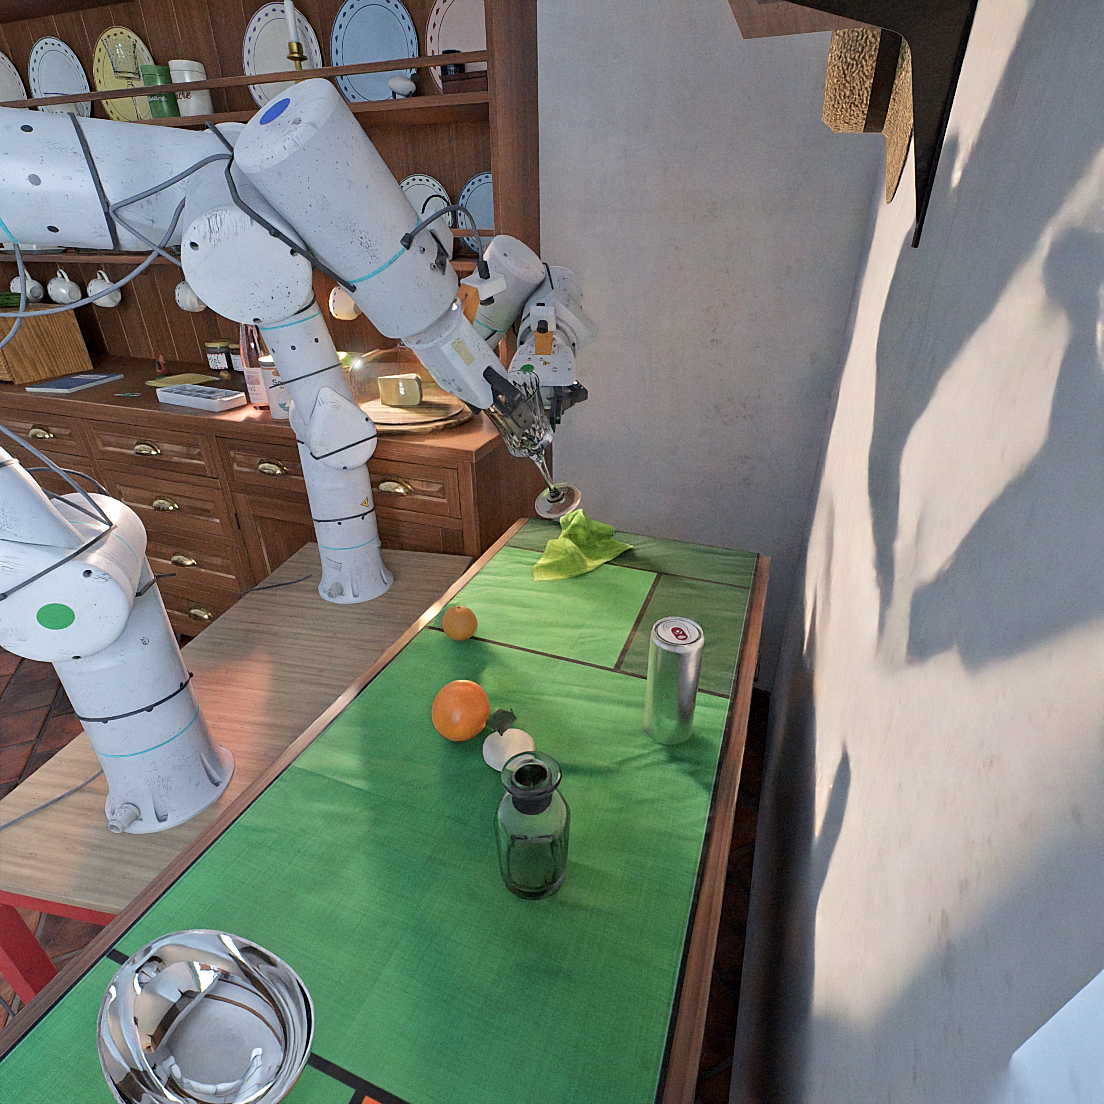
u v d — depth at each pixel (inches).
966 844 10.02
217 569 75.04
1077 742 7.33
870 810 16.69
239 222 19.10
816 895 22.47
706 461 68.04
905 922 12.32
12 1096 16.82
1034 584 9.18
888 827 14.68
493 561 43.47
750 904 51.95
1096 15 10.56
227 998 17.80
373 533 50.64
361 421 43.23
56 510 24.32
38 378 78.25
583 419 71.08
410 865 22.83
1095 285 8.88
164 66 64.61
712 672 32.57
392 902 21.58
